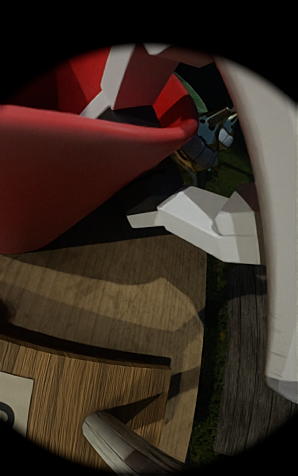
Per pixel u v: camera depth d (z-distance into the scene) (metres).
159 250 0.159
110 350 0.109
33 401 0.059
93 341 0.104
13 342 0.063
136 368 0.093
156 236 0.161
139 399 0.088
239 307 1.441
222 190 2.201
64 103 0.081
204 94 3.111
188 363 0.144
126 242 0.140
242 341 1.294
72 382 0.072
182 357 0.142
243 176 3.205
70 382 0.071
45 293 0.096
